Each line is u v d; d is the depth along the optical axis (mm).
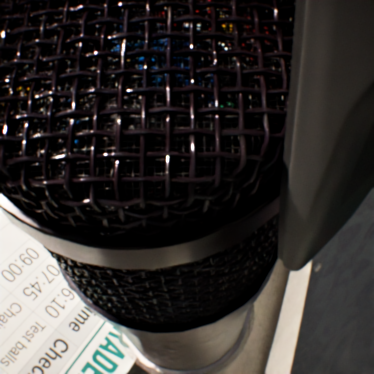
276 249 101
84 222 51
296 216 52
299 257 58
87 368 298
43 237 55
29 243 339
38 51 52
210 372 354
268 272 99
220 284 79
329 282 366
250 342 394
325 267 392
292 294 429
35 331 297
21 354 281
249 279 91
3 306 297
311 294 383
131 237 53
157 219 53
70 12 54
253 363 380
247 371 372
